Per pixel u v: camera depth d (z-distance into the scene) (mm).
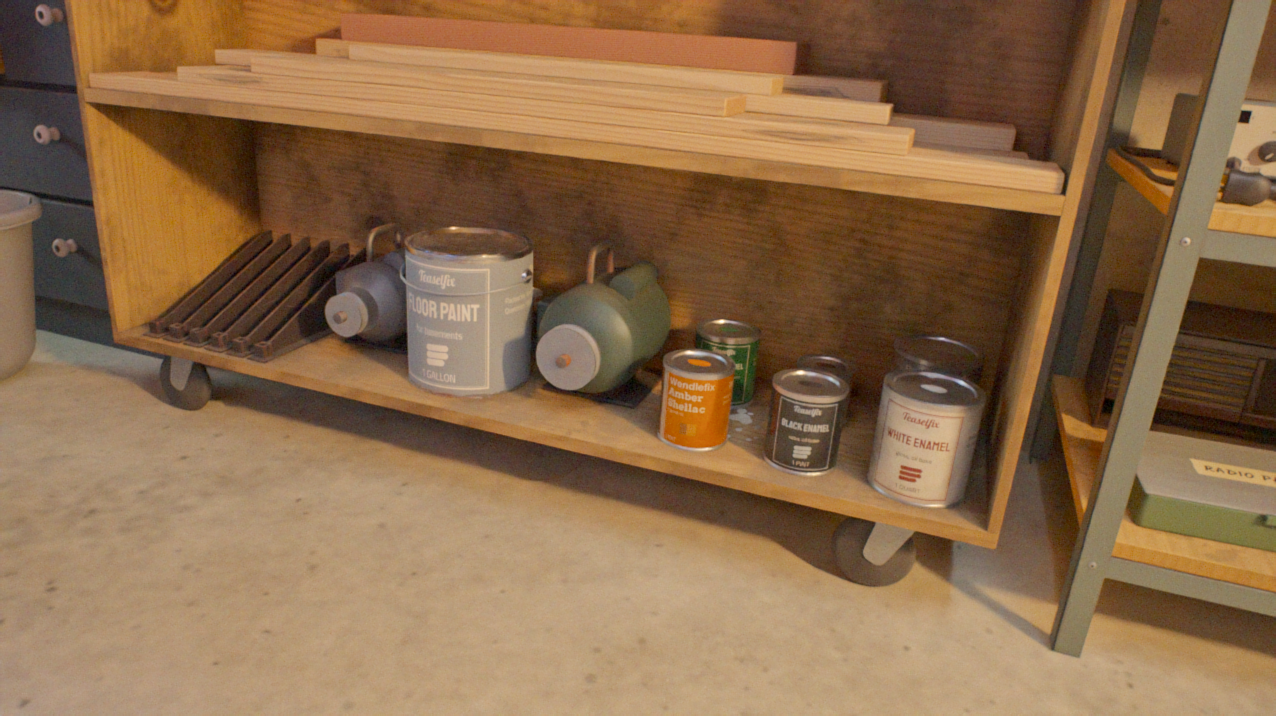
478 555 1070
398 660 887
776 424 1008
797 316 1238
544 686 865
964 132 1004
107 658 860
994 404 1099
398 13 1314
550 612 975
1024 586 1076
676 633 954
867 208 1158
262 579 997
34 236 1573
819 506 974
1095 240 1288
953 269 1143
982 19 1042
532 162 1311
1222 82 746
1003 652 955
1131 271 1297
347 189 1446
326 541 1077
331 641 907
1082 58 849
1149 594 1075
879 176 844
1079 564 920
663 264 1286
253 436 1325
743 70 1072
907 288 1171
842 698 874
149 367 1546
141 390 1453
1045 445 1406
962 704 876
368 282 1237
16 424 1311
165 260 1356
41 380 1465
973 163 821
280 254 1459
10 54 1457
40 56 1434
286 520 1115
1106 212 1271
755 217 1216
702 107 892
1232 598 877
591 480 1263
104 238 1248
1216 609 1052
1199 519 908
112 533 1062
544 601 993
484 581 1021
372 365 1241
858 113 930
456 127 991
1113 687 911
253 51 1207
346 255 1435
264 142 1477
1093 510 898
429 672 874
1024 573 1103
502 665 890
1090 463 1072
